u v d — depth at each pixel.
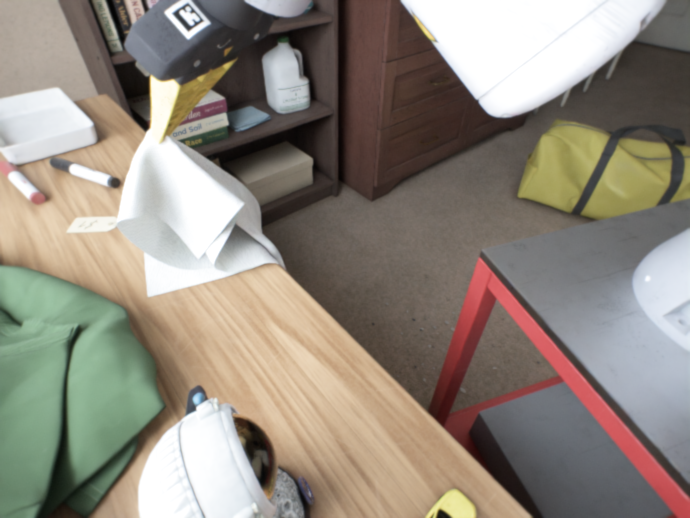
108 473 0.320
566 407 0.831
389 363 1.265
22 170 0.655
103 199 0.600
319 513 0.307
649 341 0.443
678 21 3.443
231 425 0.183
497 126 2.241
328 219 1.797
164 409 0.365
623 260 0.536
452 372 0.723
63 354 0.348
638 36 3.675
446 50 0.223
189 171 0.414
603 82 3.013
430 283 1.517
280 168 1.692
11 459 0.298
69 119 0.782
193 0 0.269
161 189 0.443
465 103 1.918
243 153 1.803
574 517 0.690
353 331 1.353
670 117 2.577
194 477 0.168
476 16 0.193
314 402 0.371
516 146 2.300
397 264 1.590
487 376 1.236
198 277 0.484
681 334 0.435
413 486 0.321
